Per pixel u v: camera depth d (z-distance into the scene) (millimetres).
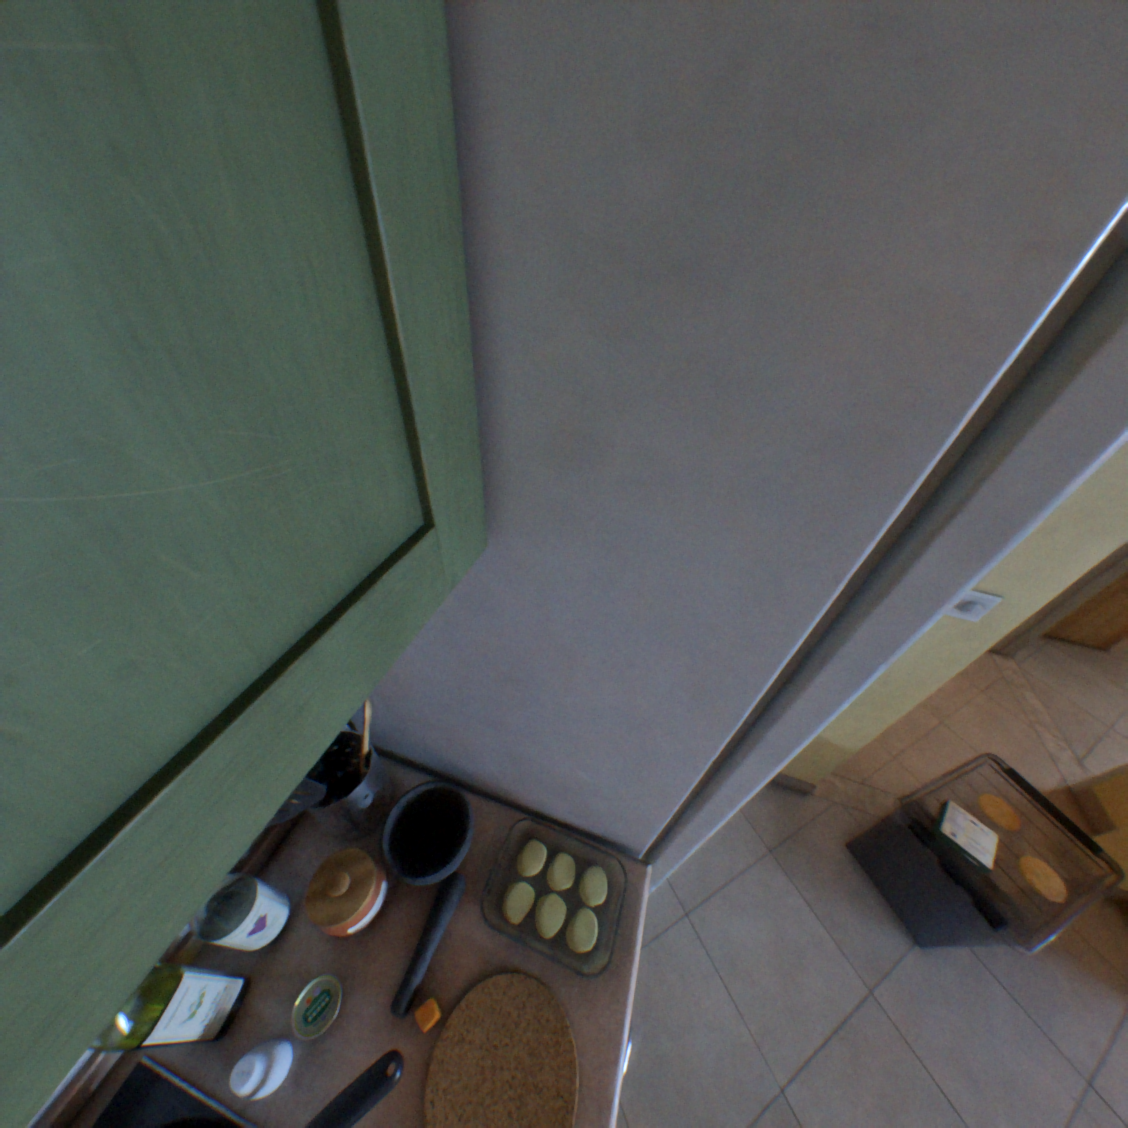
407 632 240
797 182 158
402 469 208
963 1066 1132
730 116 153
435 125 159
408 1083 495
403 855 633
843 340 184
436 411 209
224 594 136
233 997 511
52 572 95
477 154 183
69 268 86
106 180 87
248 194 113
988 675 2191
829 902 1388
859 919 1360
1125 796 1565
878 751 1814
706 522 263
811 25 135
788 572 267
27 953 104
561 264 199
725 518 257
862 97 141
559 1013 541
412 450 208
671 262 186
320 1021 516
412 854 648
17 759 98
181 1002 435
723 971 1239
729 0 137
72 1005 117
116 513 104
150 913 132
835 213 160
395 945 585
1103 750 1905
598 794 600
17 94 74
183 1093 474
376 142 137
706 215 172
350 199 142
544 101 166
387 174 144
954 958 1304
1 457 84
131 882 124
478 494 281
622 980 576
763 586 280
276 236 122
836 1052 1133
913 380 185
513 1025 530
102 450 98
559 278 203
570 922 611
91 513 99
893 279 166
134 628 114
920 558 234
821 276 173
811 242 167
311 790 495
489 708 534
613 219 182
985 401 191
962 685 2127
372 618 204
